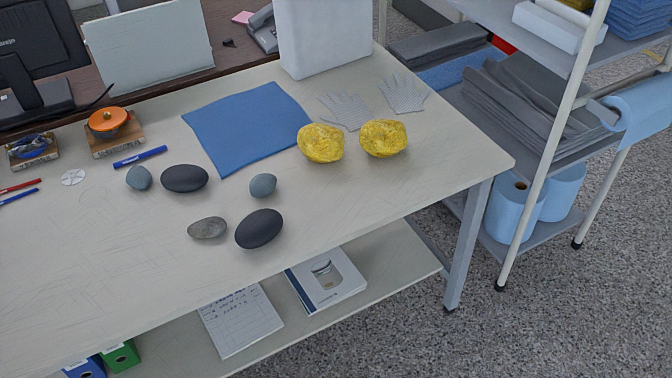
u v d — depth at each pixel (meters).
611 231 2.057
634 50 1.299
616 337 1.731
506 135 1.641
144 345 1.520
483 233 1.866
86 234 1.135
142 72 1.533
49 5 1.332
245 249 1.094
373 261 1.716
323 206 1.176
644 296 1.840
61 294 1.025
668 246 1.994
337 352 1.725
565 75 1.224
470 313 1.814
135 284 1.038
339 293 1.603
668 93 1.261
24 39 1.340
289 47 1.470
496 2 1.483
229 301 1.607
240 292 1.630
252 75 1.567
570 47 1.267
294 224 1.140
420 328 1.779
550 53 1.280
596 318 1.784
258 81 1.543
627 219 2.098
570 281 1.895
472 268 1.950
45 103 1.480
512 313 1.809
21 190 1.240
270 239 1.086
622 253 1.978
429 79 1.866
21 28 1.319
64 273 1.061
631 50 1.291
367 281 1.660
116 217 1.169
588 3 1.416
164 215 1.169
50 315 0.991
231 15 1.871
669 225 2.069
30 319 0.985
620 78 2.816
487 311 1.818
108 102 1.507
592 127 1.514
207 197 1.206
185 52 1.560
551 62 1.252
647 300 1.828
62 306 1.005
